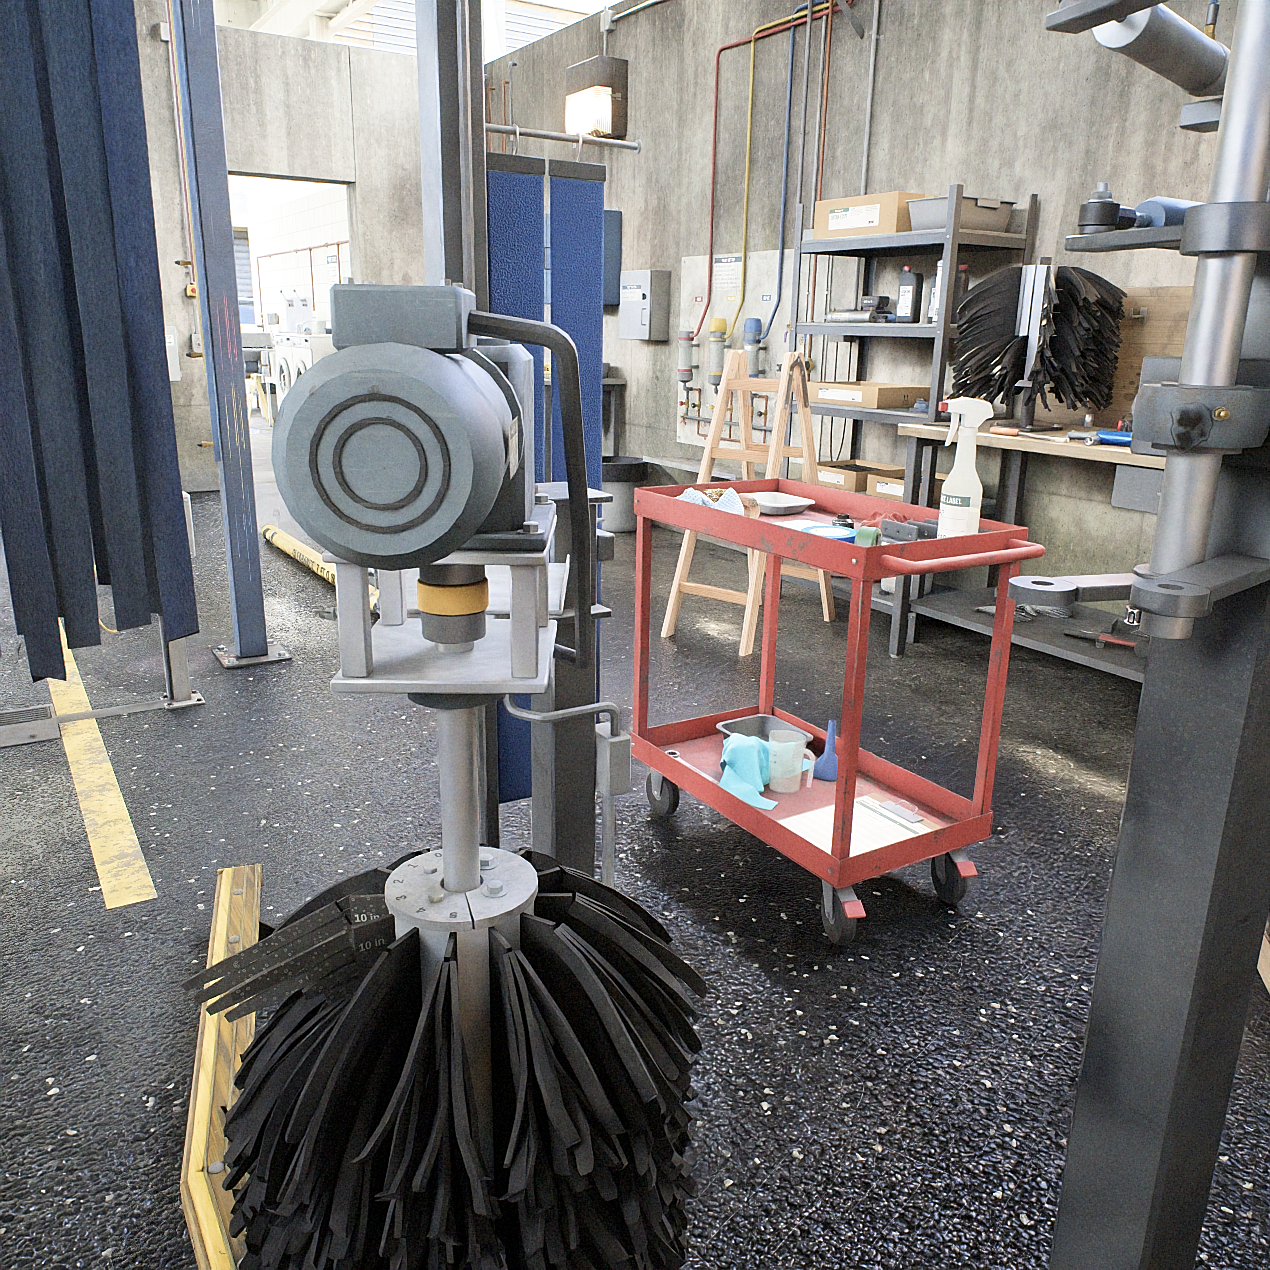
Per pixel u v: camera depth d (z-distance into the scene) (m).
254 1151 1.038
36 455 1.776
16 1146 1.620
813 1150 1.647
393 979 1.022
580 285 2.063
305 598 4.842
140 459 1.874
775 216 5.422
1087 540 4.135
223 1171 1.439
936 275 4.346
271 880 2.404
